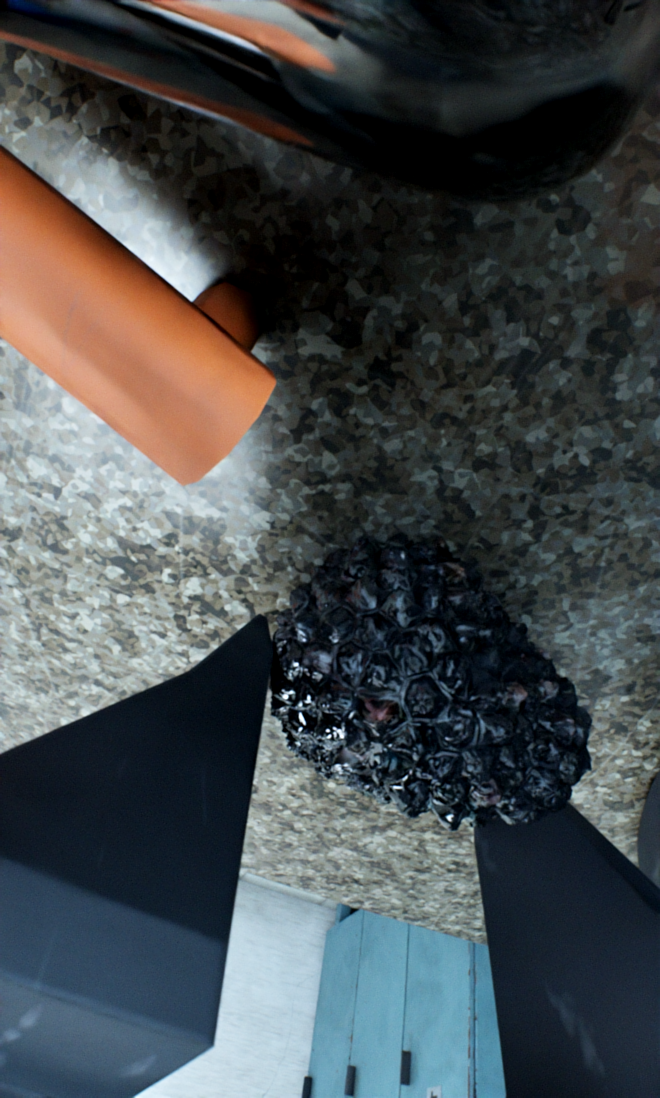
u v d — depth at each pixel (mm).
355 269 83
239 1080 1866
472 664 85
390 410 95
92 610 132
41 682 150
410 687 81
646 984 81
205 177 77
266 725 151
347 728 83
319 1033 1967
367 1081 1607
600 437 94
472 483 102
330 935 2218
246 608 126
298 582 120
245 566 119
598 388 89
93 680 147
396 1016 1631
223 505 110
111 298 60
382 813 170
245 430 67
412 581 89
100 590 127
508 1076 92
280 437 100
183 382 64
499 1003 99
